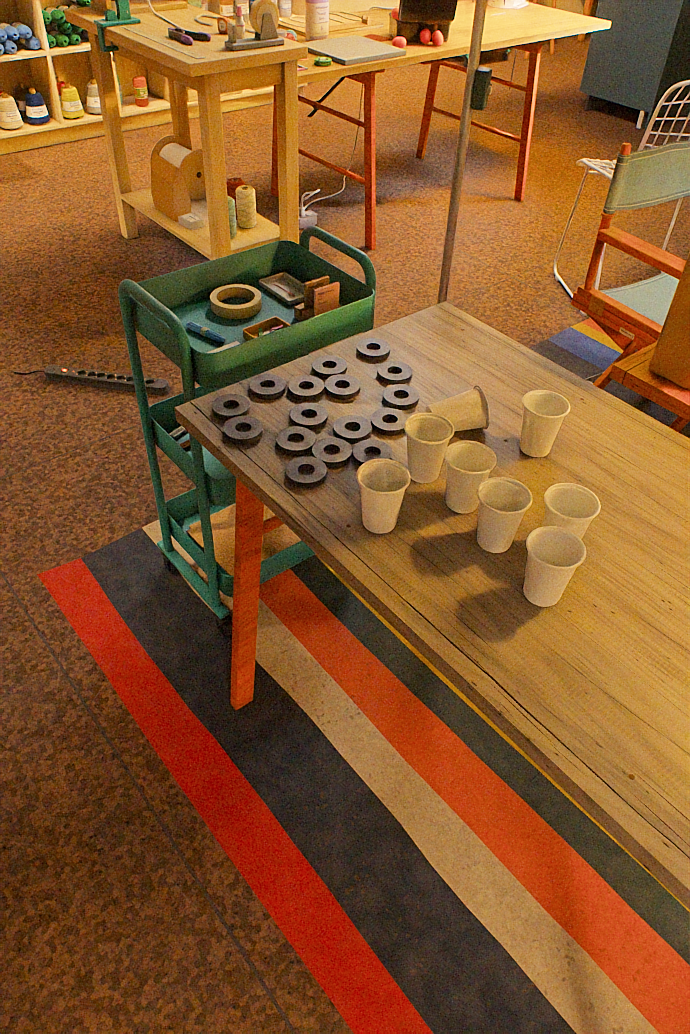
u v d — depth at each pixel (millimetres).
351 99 5053
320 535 1020
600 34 4738
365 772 1565
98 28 2630
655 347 1280
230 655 1766
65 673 1716
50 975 1280
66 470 2225
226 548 1842
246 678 1611
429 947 1330
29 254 3238
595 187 4024
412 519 1049
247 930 1341
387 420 1214
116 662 1742
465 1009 1263
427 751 1604
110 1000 1257
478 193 3909
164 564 1934
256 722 1641
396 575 972
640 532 1045
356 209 3705
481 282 3183
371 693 1704
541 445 1138
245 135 4453
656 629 922
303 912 1365
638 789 770
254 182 3920
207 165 2588
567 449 1174
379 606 949
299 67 2773
